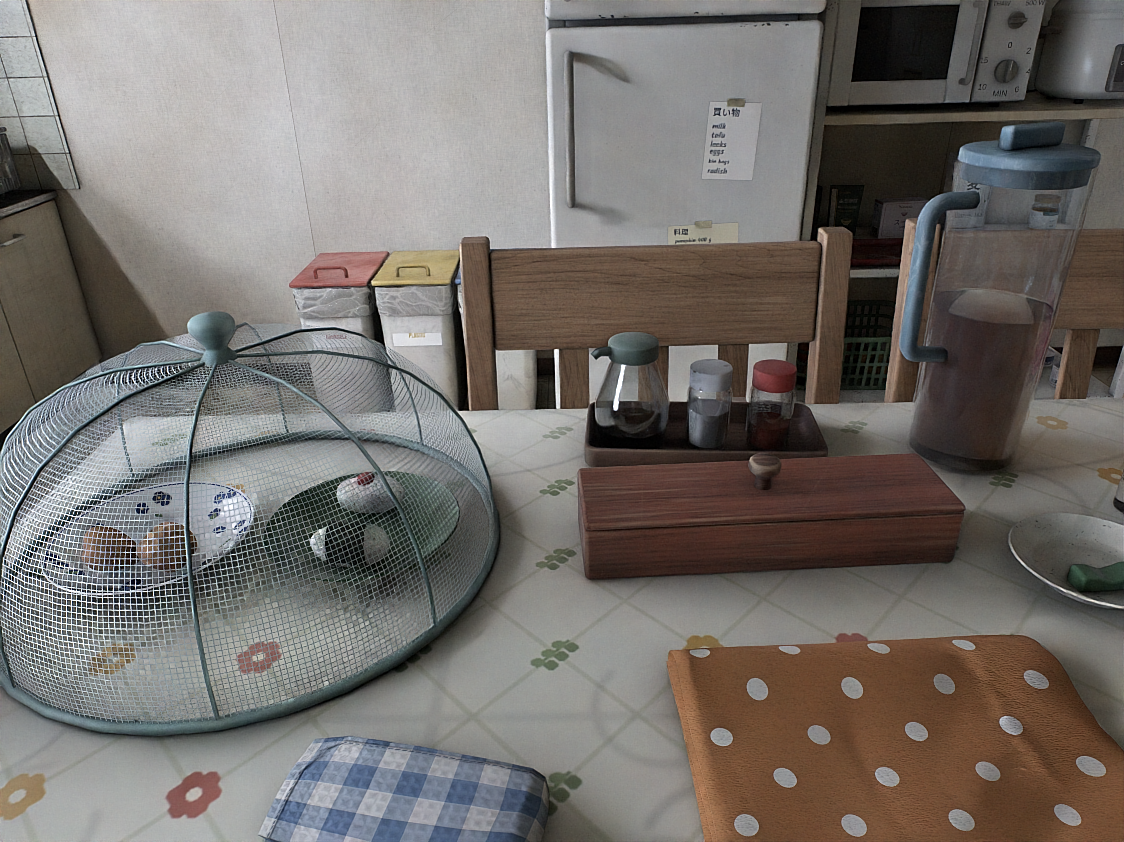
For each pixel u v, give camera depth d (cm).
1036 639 48.4
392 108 222.8
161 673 47.7
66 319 238.7
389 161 229.3
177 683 46.9
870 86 181.6
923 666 44.2
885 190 232.0
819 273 82.2
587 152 164.8
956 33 176.8
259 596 53.8
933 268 84.1
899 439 71.0
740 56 156.4
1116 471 65.3
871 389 219.4
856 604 51.6
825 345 84.0
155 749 42.7
